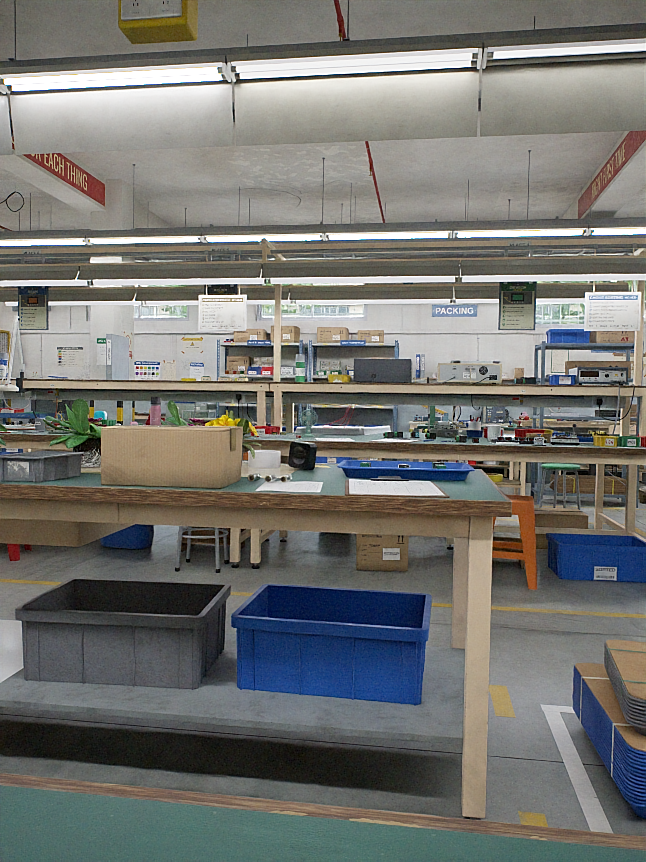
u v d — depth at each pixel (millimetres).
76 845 314
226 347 10228
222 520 1641
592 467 7909
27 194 8408
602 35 3254
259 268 4362
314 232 6988
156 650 1882
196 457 1648
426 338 9834
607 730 1790
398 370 4617
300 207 8777
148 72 3587
